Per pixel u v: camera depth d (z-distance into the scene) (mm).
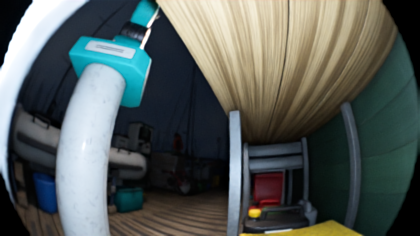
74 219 127
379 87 145
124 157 1125
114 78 303
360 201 190
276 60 250
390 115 103
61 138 180
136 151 2493
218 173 5384
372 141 201
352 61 170
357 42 117
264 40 205
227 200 2023
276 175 1018
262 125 669
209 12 162
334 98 347
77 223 128
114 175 930
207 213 1349
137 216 964
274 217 445
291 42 195
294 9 127
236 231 351
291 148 993
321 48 182
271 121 609
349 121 324
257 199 1001
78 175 181
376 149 172
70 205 137
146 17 380
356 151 276
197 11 161
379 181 117
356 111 306
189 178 2444
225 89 378
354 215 177
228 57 260
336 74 236
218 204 1781
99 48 250
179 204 1661
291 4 121
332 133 525
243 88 367
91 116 238
